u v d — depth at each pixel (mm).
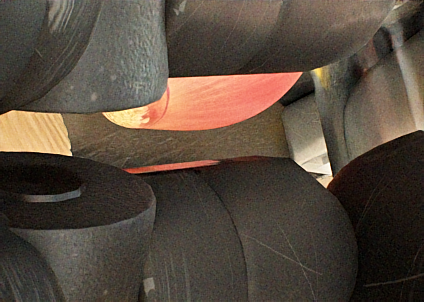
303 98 496
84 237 84
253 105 292
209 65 92
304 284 101
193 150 542
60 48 73
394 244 106
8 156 100
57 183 92
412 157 112
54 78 76
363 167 115
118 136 502
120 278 88
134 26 82
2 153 101
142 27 83
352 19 96
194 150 542
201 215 96
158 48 85
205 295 94
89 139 499
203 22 86
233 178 103
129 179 97
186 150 539
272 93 292
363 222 110
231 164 107
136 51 83
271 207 101
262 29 90
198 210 97
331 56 99
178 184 99
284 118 502
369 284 108
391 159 113
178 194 97
